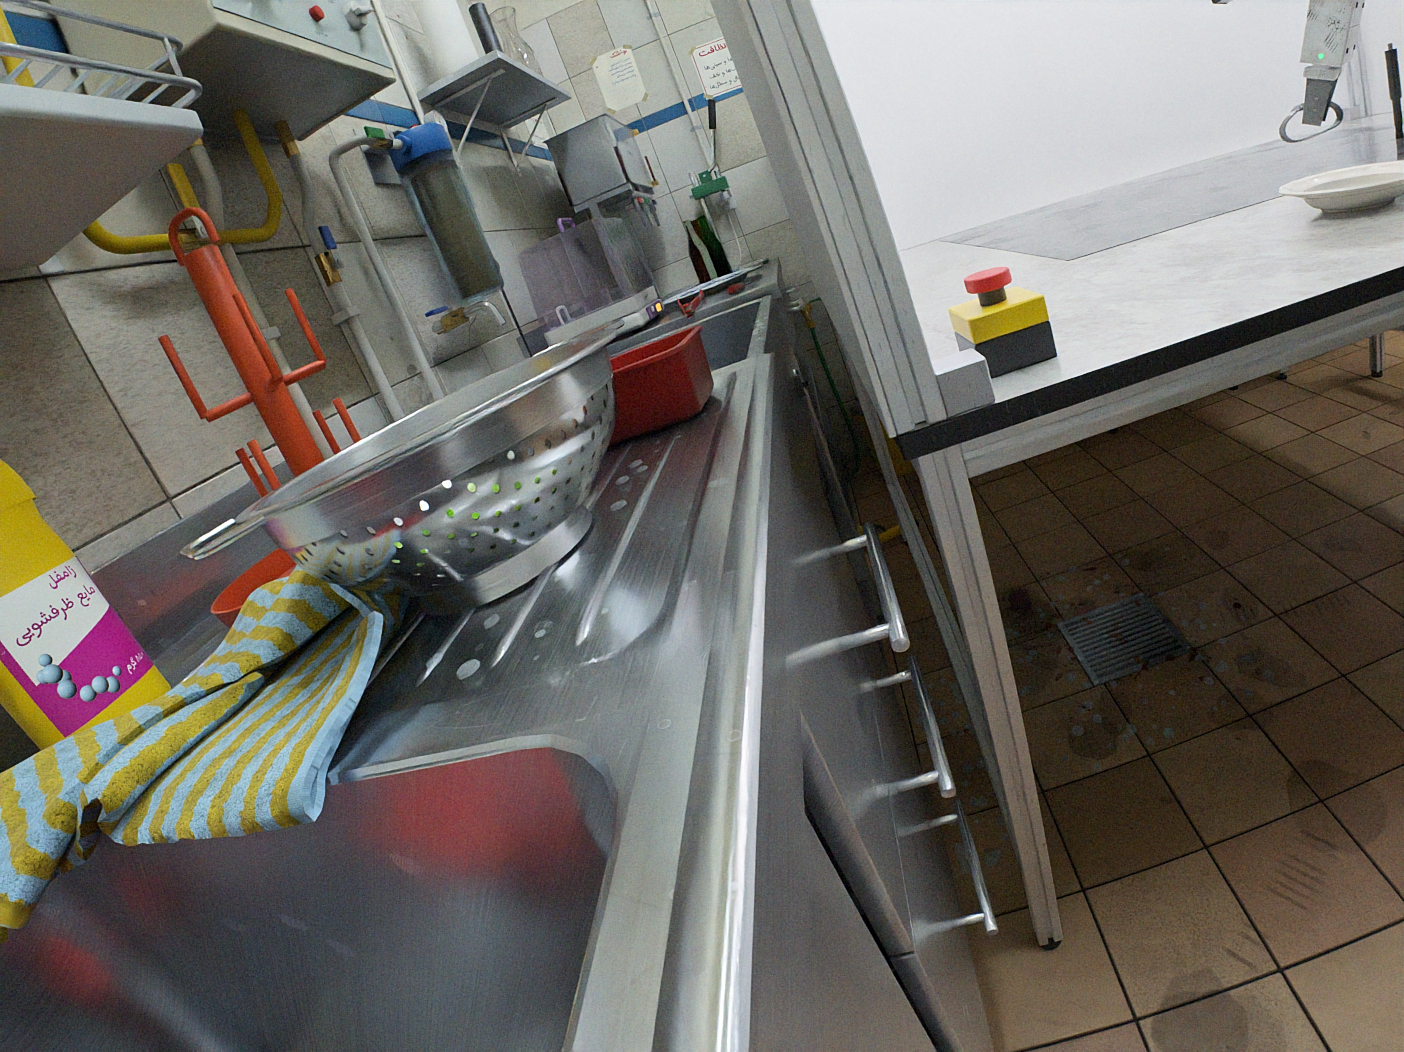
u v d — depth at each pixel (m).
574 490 0.330
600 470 0.490
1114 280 0.667
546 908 0.225
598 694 0.205
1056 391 0.461
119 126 0.331
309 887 0.232
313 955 0.253
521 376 0.448
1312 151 1.098
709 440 0.456
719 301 1.426
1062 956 0.750
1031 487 1.963
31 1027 0.223
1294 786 0.814
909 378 0.468
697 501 0.343
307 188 0.779
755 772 0.154
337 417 0.811
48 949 0.244
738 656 0.197
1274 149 1.300
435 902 0.229
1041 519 1.782
